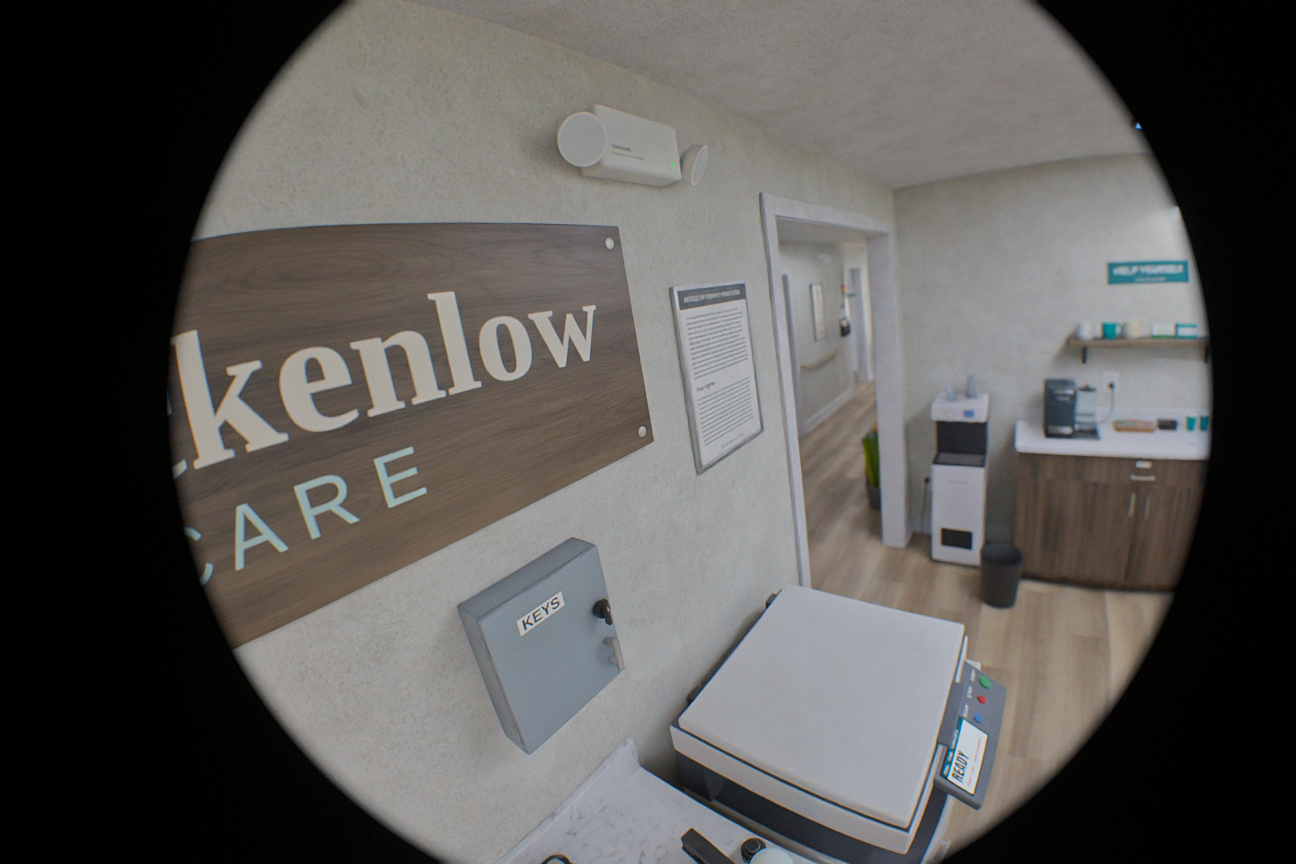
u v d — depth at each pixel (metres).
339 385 0.530
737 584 1.357
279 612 0.464
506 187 0.744
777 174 1.543
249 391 0.450
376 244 0.560
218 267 0.415
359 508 0.548
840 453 5.116
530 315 0.752
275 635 0.479
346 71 0.529
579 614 0.783
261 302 0.457
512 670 0.674
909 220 2.873
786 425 1.588
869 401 7.011
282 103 0.467
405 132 0.606
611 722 0.944
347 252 0.532
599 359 0.874
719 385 1.253
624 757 0.944
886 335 2.890
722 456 1.258
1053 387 2.352
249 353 0.449
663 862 0.757
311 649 0.513
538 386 0.767
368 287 0.554
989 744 0.875
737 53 0.951
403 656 0.611
